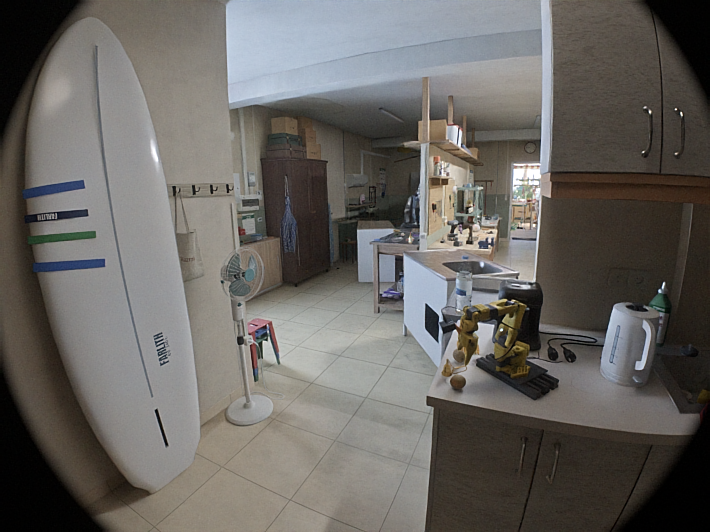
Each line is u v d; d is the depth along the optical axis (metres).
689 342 1.166
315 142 5.574
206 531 1.351
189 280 1.927
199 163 1.989
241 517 1.445
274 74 3.466
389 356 3.006
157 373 1.585
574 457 0.866
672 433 0.725
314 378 2.676
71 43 1.167
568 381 1.033
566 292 1.432
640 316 0.929
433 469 1.076
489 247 3.473
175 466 1.646
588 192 0.948
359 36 2.636
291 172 4.788
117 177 1.408
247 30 2.421
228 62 3.061
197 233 2.017
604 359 1.036
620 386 0.975
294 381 2.636
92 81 1.279
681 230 1.181
